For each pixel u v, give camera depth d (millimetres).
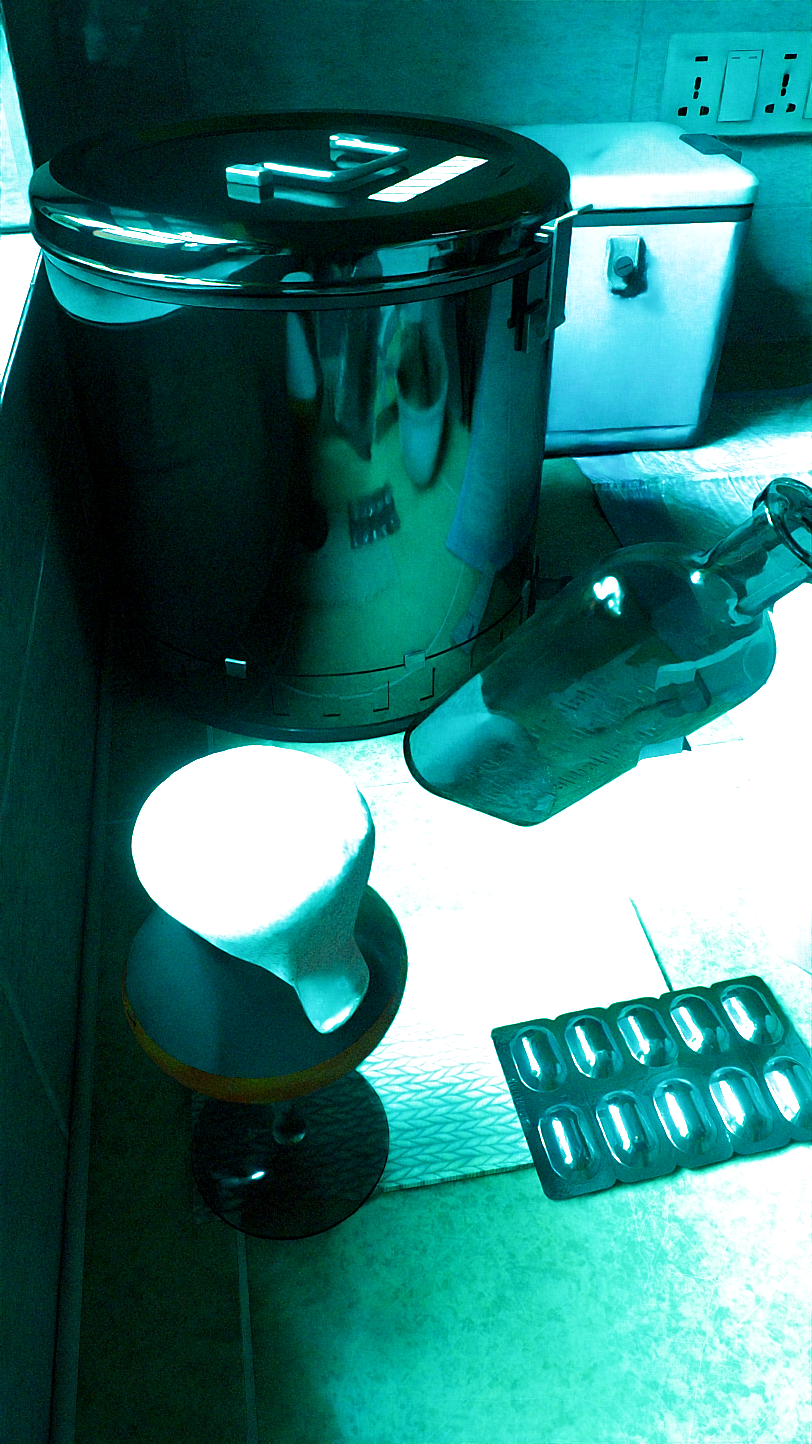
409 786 591
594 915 514
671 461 900
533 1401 355
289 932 281
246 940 280
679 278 815
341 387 483
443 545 559
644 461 900
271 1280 386
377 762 606
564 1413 353
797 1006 478
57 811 482
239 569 548
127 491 555
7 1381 310
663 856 549
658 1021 459
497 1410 353
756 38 933
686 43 926
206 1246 395
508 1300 380
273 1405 354
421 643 593
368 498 522
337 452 503
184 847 286
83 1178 413
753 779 330
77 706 569
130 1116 436
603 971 488
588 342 841
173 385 492
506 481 569
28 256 630
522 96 940
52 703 500
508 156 548
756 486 858
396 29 890
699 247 801
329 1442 346
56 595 545
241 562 545
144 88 884
